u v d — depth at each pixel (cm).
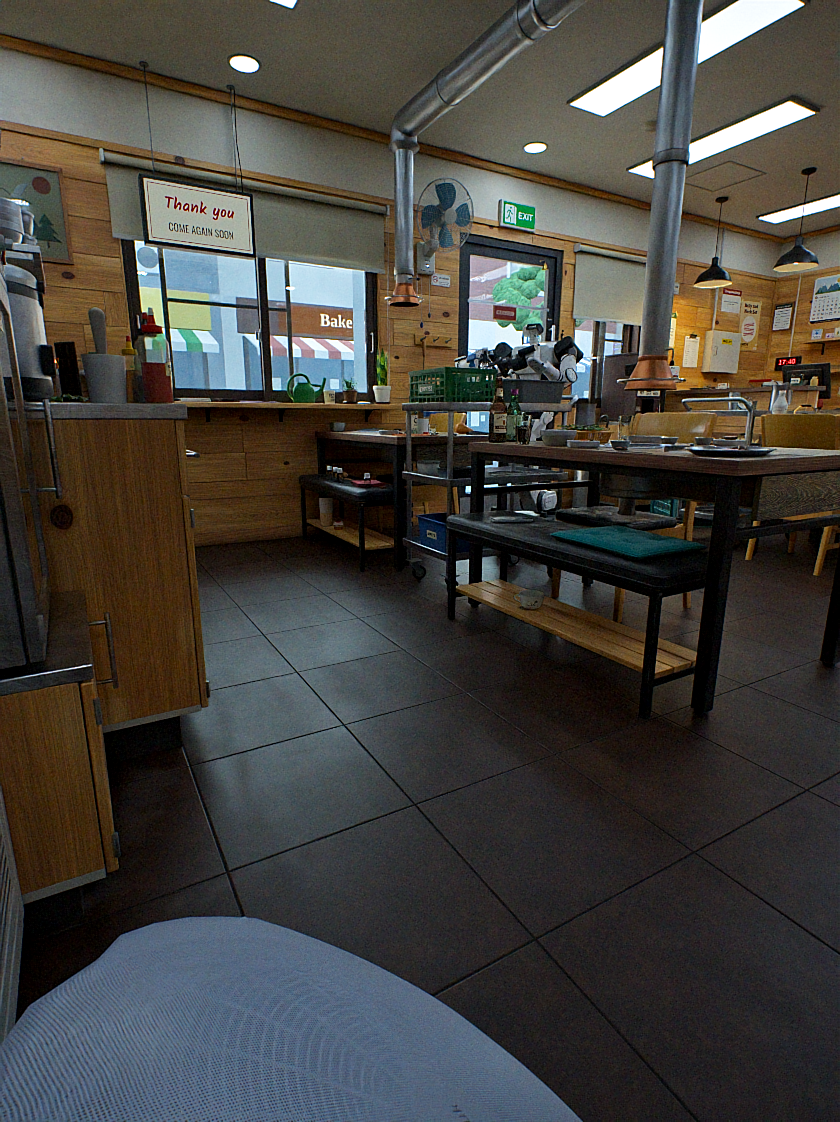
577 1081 76.5
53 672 90.2
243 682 190.3
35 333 129.0
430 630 237.2
